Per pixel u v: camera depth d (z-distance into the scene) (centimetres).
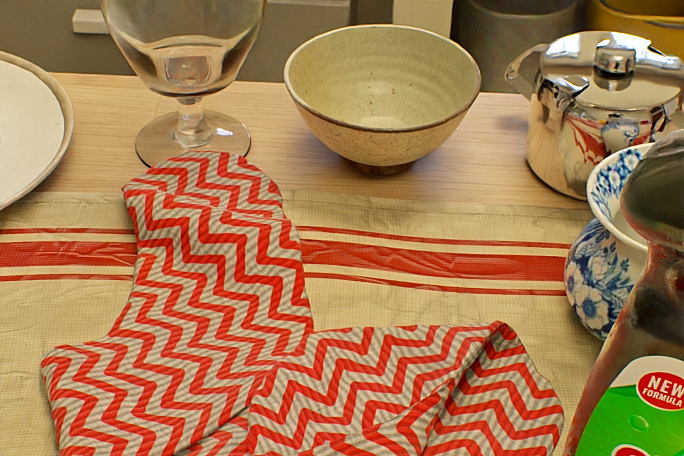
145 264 73.0
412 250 75.2
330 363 65.5
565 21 227.1
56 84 84.3
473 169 81.7
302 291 70.8
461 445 62.6
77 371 64.9
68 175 80.4
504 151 83.3
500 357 67.8
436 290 72.6
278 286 70.9
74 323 69.9
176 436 62.4
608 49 76.8
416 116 83.0
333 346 66.3
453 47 81.8
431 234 76.3
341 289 72.5
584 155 76.7
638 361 47.7
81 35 215.1
